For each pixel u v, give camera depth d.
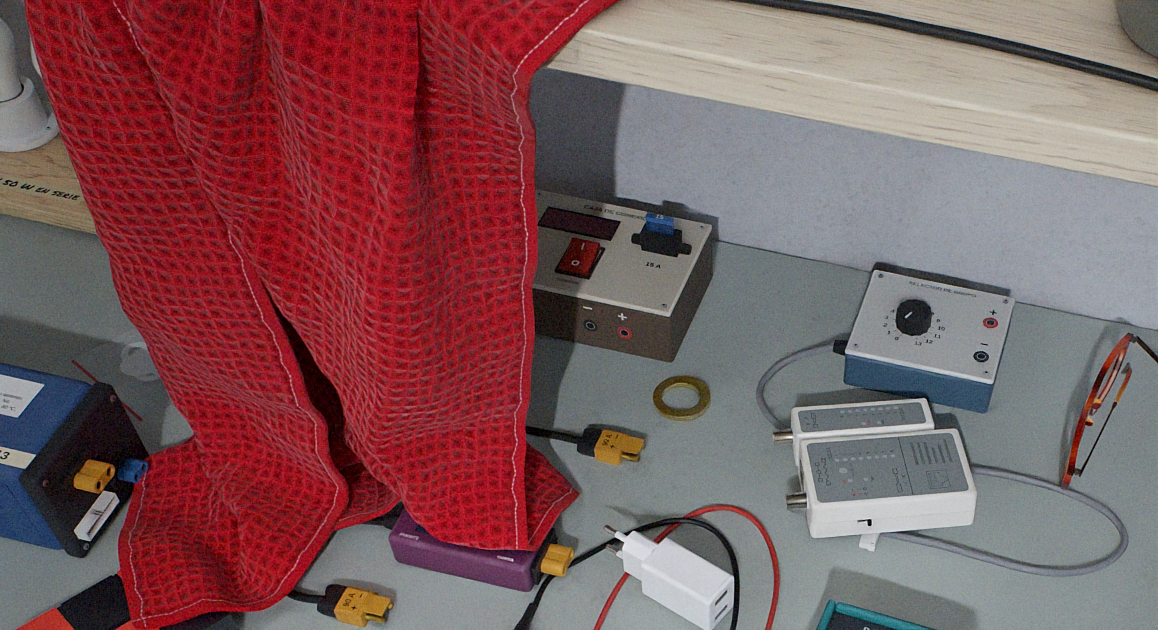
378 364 0.709
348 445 0.854
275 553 0.815
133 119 0.651
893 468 0.863
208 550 0.832
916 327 0.925
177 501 0.855
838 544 0.872
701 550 0.864
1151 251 0.953
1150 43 0.572
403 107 0.604
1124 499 0.905
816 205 0.991
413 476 0.782
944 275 1.013
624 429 0.919
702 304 0.992
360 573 0.841
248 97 0.630
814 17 0.589
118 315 0.957
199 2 0.598
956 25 0.591
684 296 0.939
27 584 0.824
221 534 0.840
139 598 0.791
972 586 0.858
